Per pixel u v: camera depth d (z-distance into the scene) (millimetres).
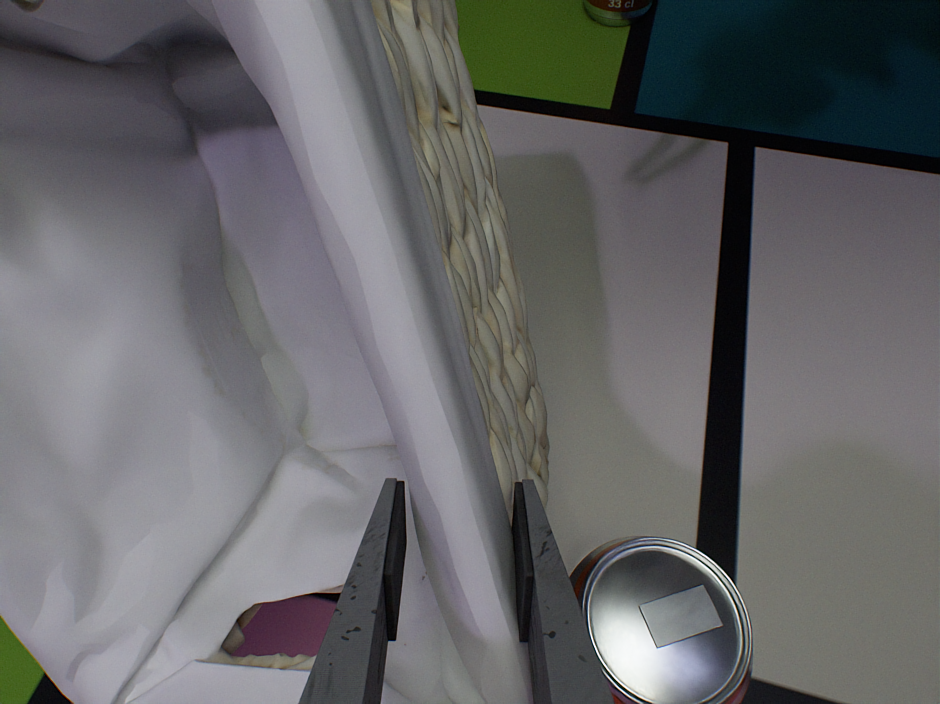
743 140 516
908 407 379
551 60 584
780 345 405
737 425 375
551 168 503
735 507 348
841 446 366
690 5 630
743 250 451
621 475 359
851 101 540
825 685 299
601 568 222
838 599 320
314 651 313
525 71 576
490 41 604
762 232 460
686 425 376
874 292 427
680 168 499
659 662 205
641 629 211
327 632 124
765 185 486
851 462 360
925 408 378
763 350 404
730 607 214
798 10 621
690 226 465
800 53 581
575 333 414
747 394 386
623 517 346
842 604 319
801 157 503
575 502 351
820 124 525
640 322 418
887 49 581
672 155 508
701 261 446
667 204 478
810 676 301
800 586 324
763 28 605
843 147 508
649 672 204
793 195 480
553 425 378
